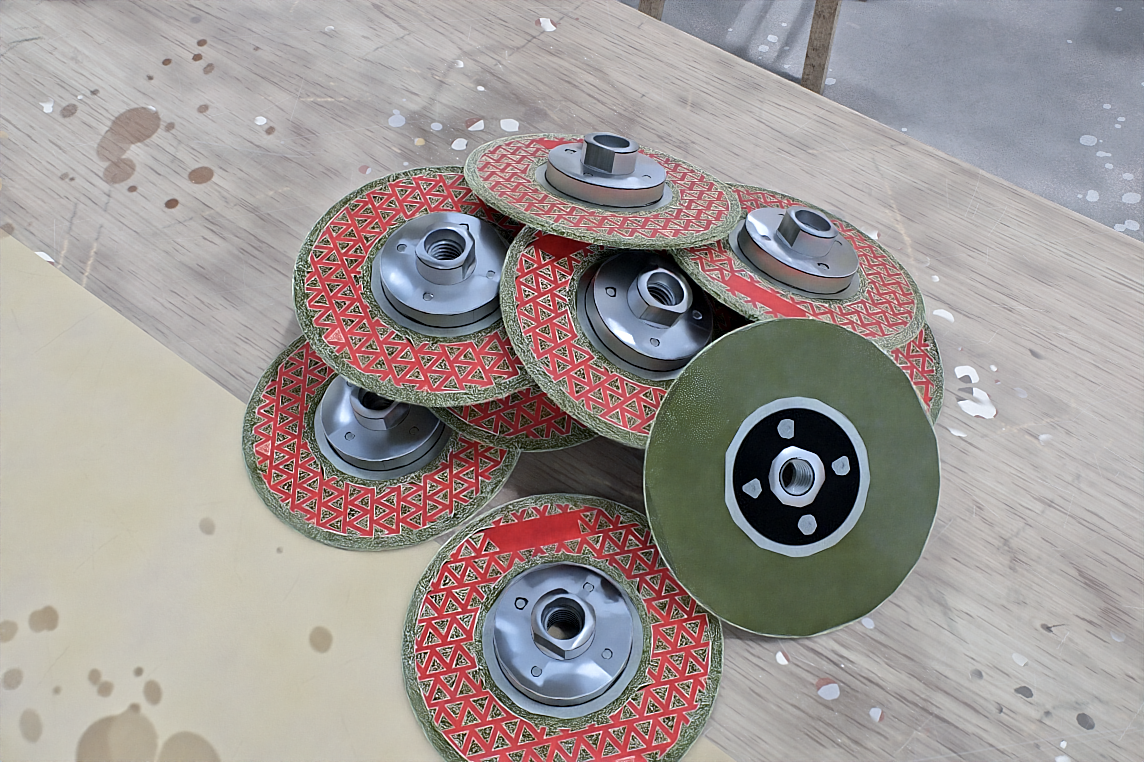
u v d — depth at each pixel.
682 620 0.360
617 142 0.409
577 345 0.360
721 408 0.352
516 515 0.382
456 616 0.359
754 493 0.354
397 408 0.389
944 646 0.360
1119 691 0.352
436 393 0.351
